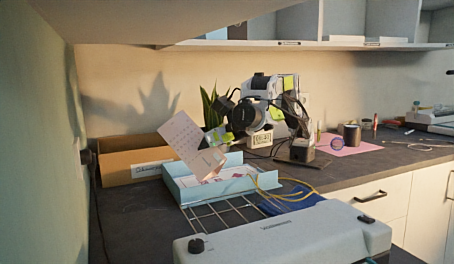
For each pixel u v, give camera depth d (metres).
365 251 0.519
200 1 0.345
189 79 1.339
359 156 1.261
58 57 0.567
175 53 1.290
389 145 1.416
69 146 0.562
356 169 1.106
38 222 0.251
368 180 1.055
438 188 1.260
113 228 0.738
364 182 1.048
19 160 0.220
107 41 0.800
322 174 1.064
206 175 0.805
